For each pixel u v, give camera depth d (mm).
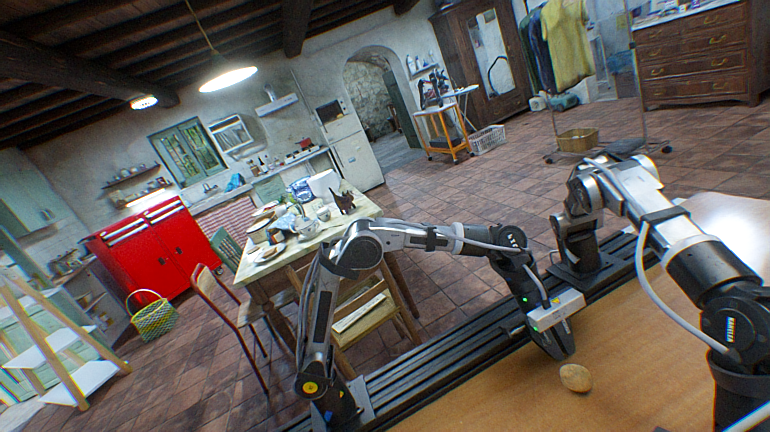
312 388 638
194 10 2643
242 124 5035
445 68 5985
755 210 835
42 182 4152
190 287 4663
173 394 2518
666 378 576
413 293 2468
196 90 4982
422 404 704
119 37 2556
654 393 563
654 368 598
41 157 4637
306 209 2594
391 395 715
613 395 585
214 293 4085
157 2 2455
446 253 2799
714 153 2567
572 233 766
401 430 681
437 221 3424
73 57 2484
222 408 2161
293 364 2278
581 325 736
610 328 702
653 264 803
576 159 3447
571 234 766
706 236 362
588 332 714
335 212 2206
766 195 1964
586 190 499
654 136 3218
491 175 3983
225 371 2518
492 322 789
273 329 2789
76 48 2480
